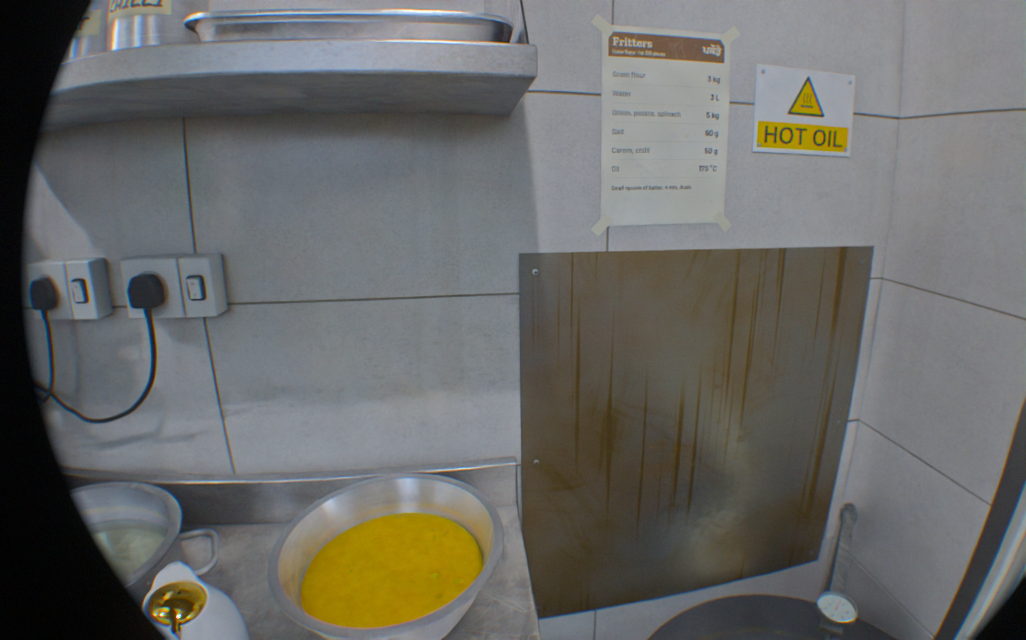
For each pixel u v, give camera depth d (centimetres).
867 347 89.6
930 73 73.5
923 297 77.8
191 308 59.9
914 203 78.9
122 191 58.2
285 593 43.9
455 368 73.2
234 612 42.8
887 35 77.6
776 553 95.5
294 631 49.6
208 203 61.2
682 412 83.0
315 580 51.0
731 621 77.7
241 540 63.2
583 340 76.4
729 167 76.1
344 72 37.5
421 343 71.3
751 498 90.5
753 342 83.2
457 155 67.1
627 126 71.2
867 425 90.6
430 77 39.9
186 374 64.7
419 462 75.0
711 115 73.6
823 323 85.7
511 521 71.6
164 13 40.7
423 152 66.1
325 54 36.8
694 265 77.9
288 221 64.0
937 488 73.7
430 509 64.2
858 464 92.4
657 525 87.0
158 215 60.0
